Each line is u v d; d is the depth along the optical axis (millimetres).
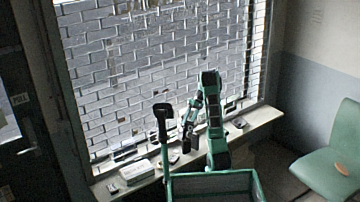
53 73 1780
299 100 2978
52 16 1571
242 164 2844
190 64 5356
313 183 2267
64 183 2195
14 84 1715
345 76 2484
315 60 2677
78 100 4458
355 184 2190
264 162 3169
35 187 2084
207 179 1665
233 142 2797
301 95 2938
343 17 2324
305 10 2586
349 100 2416
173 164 2327
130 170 2224
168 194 1526
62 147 2016
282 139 3350
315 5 2490
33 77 1720
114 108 4220
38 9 1586
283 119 3240
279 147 3359
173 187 1681
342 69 2486
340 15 2339
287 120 3197
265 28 2672
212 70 1708
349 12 2269
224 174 1647
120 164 2295
